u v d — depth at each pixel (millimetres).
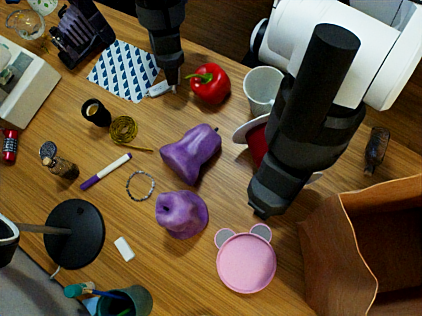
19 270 625
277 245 605
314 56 213
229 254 606
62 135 745
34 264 698
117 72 768
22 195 719
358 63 231
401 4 256
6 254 339
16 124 731
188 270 617
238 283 589
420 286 530
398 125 1366
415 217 572
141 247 643
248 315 577
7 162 751
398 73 217
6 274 576
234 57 1585
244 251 604
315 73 219
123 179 690
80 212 665
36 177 726
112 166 688
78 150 727
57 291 651
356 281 308
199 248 626
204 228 635
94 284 634
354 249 269
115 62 778
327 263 450
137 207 668
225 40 1621
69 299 652
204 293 600
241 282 589
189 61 746
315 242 466
